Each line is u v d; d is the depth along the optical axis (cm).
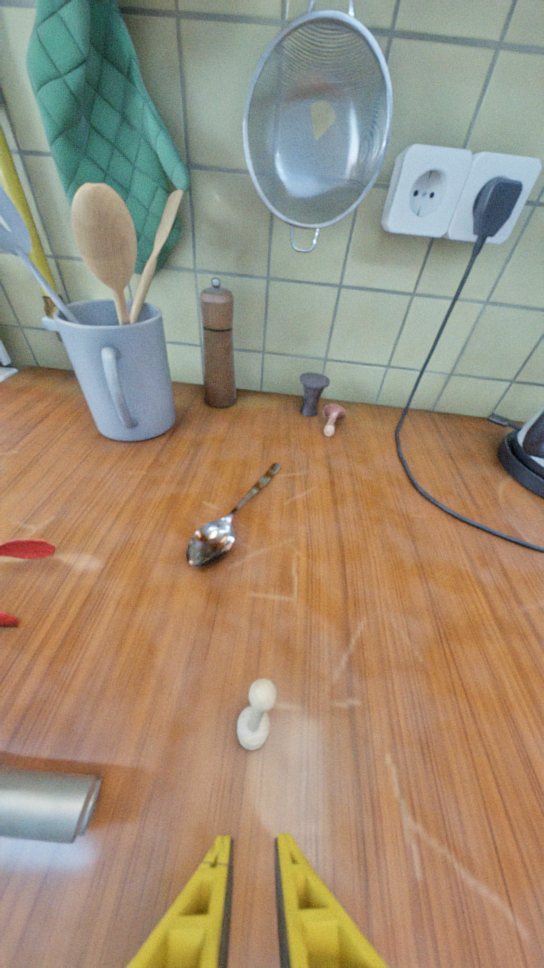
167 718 20.7
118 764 18.8
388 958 14.5
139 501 34.6
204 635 24.8
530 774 19.9
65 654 23.0
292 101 32.4
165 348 38.9
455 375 51.3
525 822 18.2
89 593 26.5
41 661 22.5
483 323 45.6
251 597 27.4
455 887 16.2
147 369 36.9
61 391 50.9
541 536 35.3
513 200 31.4
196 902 7.2
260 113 31.4
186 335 51.0
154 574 28.3
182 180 33.4
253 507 35.3
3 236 31.8
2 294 49.1
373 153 34.7
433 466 43.5
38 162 37.8
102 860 16.0
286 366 53.0
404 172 32.3
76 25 25.8
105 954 14.0
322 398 56.0
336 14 25.7
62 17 25.6
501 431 52.3
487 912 15.7
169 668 22.9
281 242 41.2
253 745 18.1
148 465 39.2
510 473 43.2
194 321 49.3
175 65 31.6
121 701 21.2
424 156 31.4
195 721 20.7
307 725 21.0
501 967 14.5
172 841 16.7
